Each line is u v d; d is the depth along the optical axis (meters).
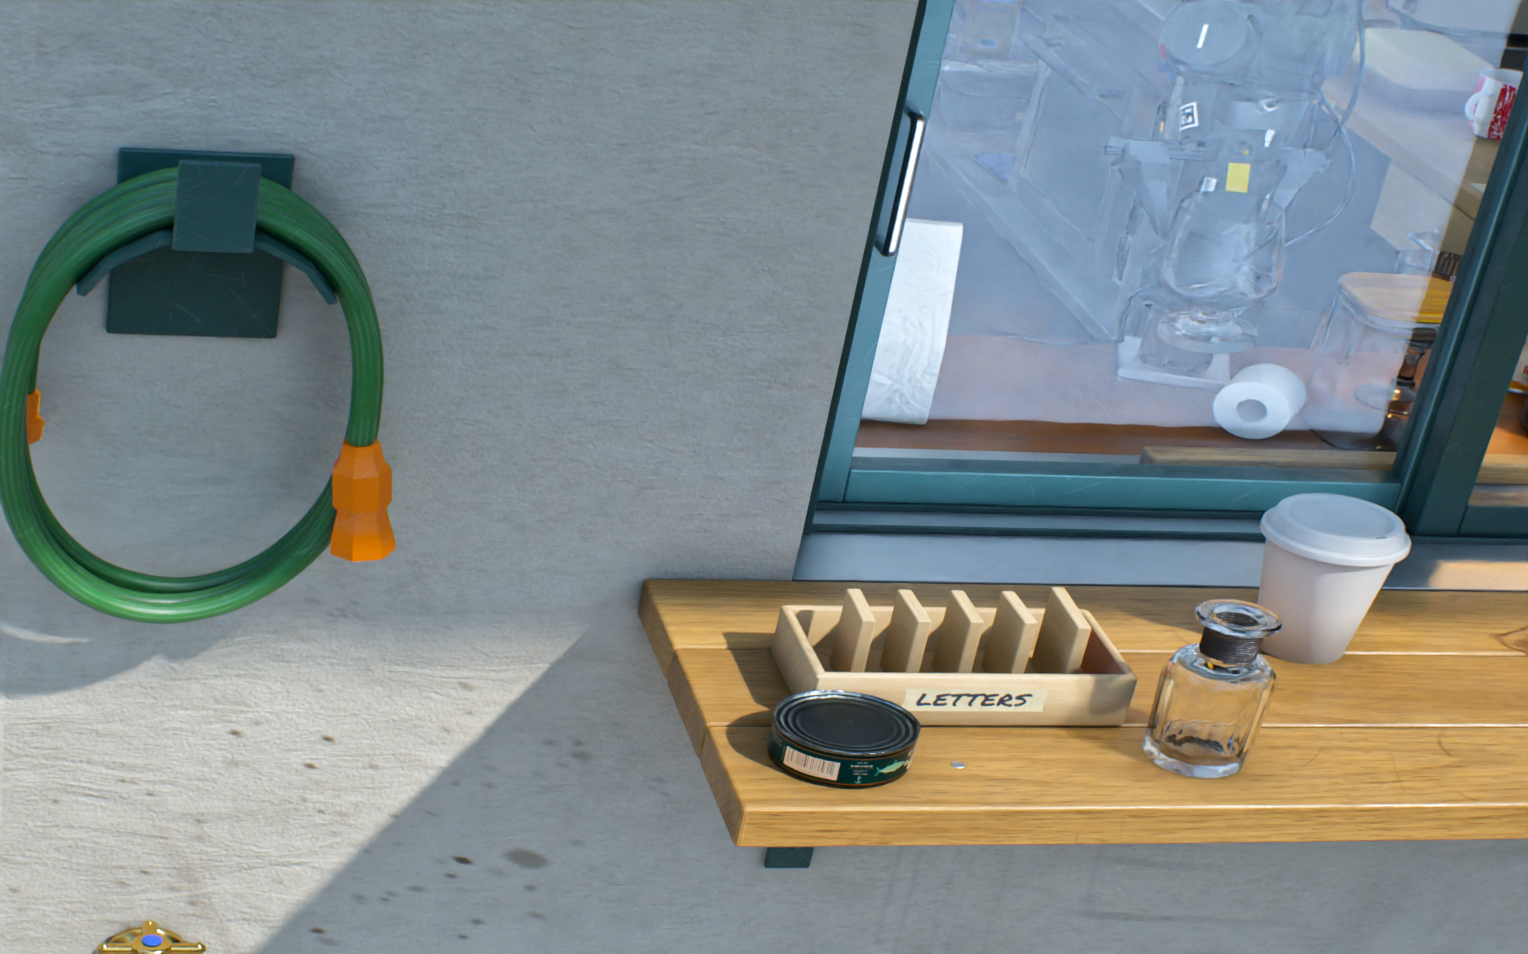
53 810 1.988
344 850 2.055
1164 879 2.220
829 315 1.880
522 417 1.881
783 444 1.930
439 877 2.085
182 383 1.820
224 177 1.619
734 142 1.797
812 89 1.787
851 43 1.774
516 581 1.952
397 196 1.775
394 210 1.780
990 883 2.188
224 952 2.088
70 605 1.897
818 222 1.840
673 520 1.948
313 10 1.696
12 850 2.001
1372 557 1.897
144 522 1.872
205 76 1.707
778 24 1.757
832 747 1.714
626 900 2.130
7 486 1.727
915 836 1.722
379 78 1.729
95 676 1.932
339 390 1.844
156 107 1.712
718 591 1.959
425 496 1.901
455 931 2.117
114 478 1.849
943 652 1.854
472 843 2.073
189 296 1.780
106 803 1.993
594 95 1.761
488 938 2.126
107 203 1.701
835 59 1.778
